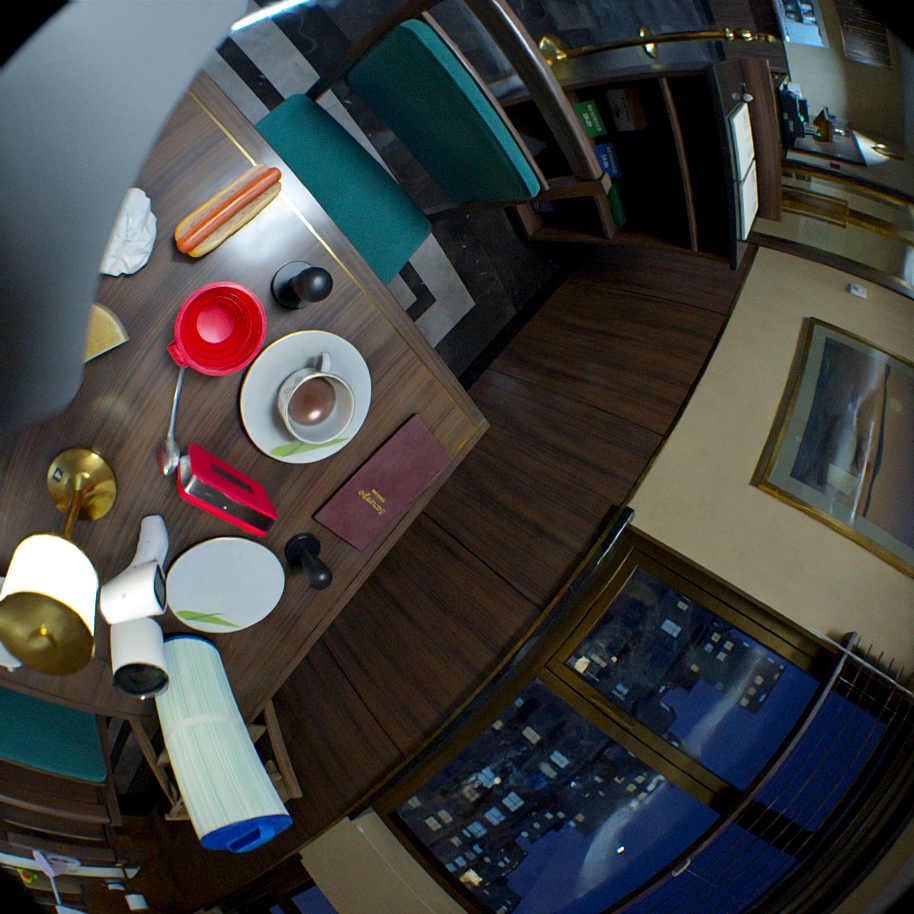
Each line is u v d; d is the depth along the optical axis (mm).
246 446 403
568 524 1032
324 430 429
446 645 1012
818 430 758
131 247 201
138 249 207
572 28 886
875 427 645
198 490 300
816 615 582
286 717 1109
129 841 766
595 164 397
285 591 533
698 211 804
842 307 843
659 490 961
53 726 287
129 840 773
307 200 314
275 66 514
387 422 535
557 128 357
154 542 303
